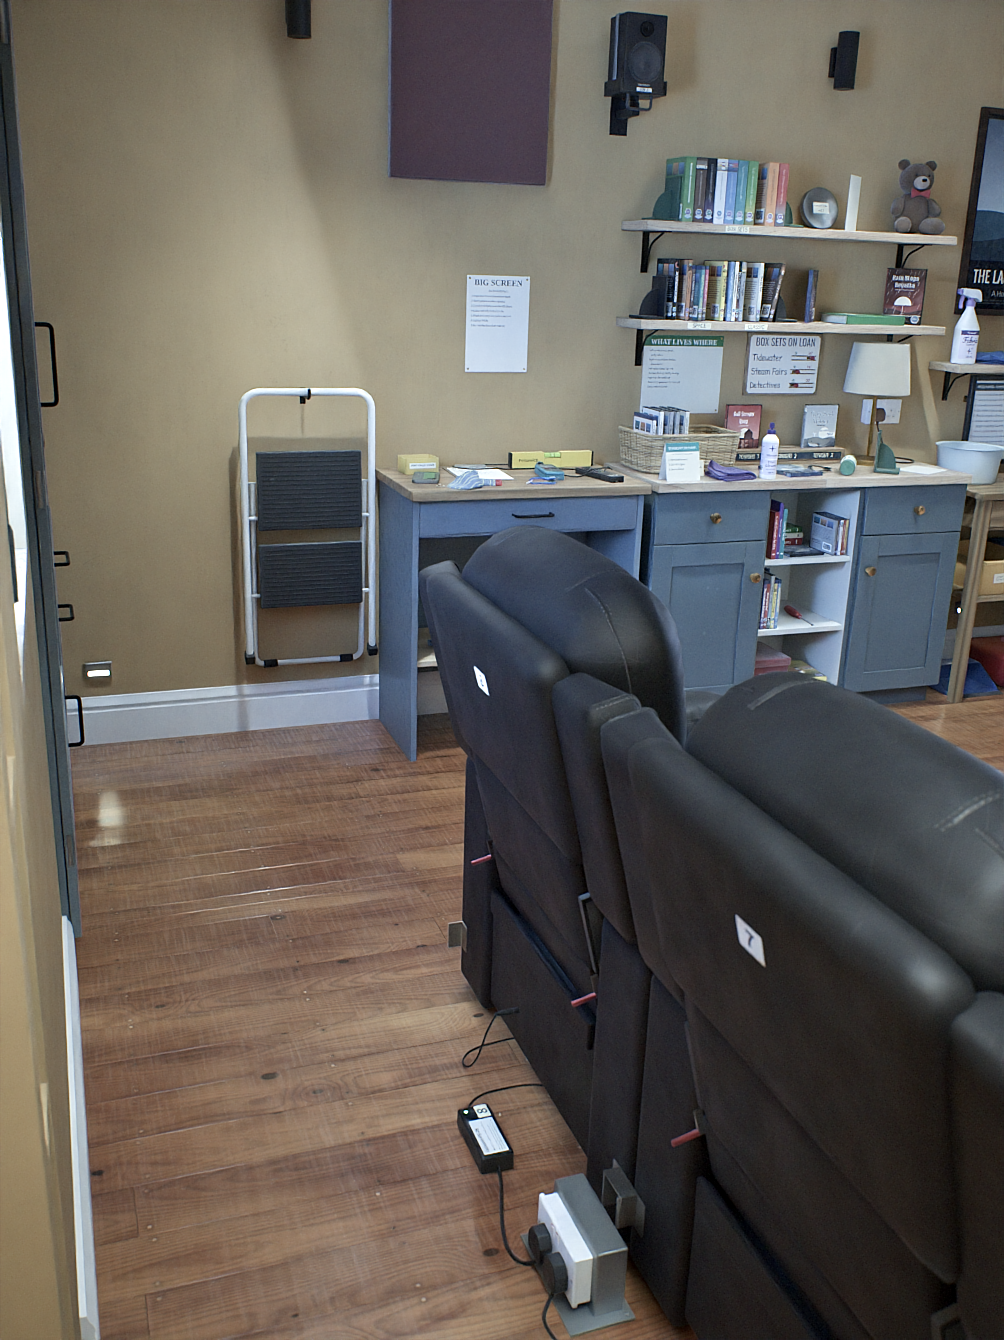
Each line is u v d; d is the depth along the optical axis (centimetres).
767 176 394.1
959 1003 97.9
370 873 314.2
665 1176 175.8
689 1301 174.8
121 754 383.2
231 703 401.6
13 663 130.2
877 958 102.4
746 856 121.3
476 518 368.4
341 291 376.2
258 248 364.3
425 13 356.3
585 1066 205.8
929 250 441.3
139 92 341.3
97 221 347.5
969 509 440.9
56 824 252.8
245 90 350.2
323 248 370.6
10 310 221.4
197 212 355.7
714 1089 153.9
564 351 406.2
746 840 122.2
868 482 412.0
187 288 361.0
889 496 418.4
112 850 321.4
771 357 431.1
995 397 469.0
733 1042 140.2
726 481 393.7
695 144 400.0
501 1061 241.6
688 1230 172.4
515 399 405.4
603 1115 196.0
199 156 351.4
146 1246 193.0
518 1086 234.2
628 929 175.6
